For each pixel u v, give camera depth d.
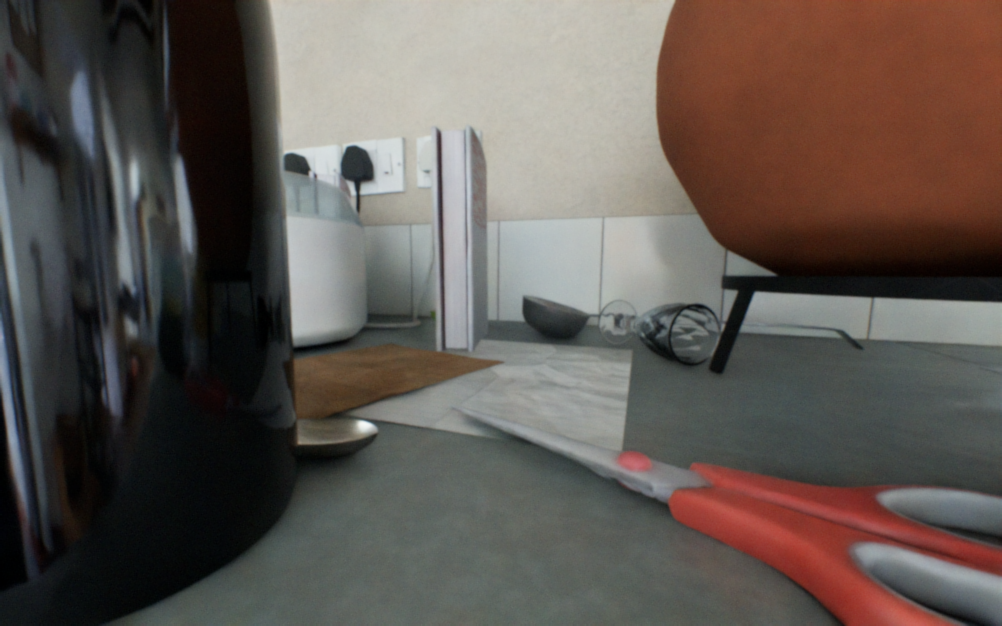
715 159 0.190
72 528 0.072
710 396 0.236
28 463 0.069
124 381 0.075
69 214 0.068
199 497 0.086
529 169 0.566
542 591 0.089
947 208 0.130
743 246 0.215
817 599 0.085
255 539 0.101
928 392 0.249
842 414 0.207
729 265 0.490
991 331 0.417
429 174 0.606
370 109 0.641
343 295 0.365
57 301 0.068
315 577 0.093
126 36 0.071
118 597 0.078
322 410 0.197
